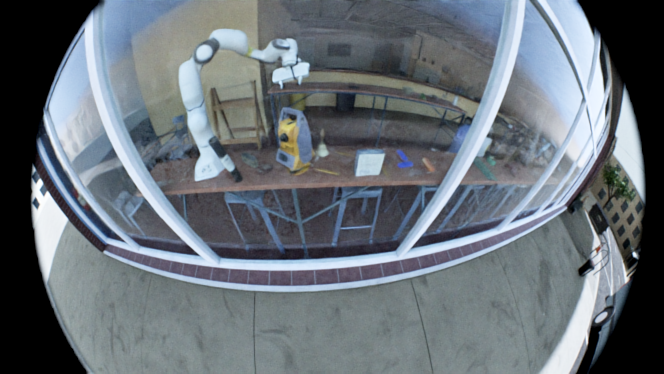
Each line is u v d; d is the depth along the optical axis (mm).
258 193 1179
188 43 1472
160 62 1448
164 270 1129
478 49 5963
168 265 1182
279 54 706
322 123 3748
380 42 7750
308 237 1813
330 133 3422
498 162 1262
